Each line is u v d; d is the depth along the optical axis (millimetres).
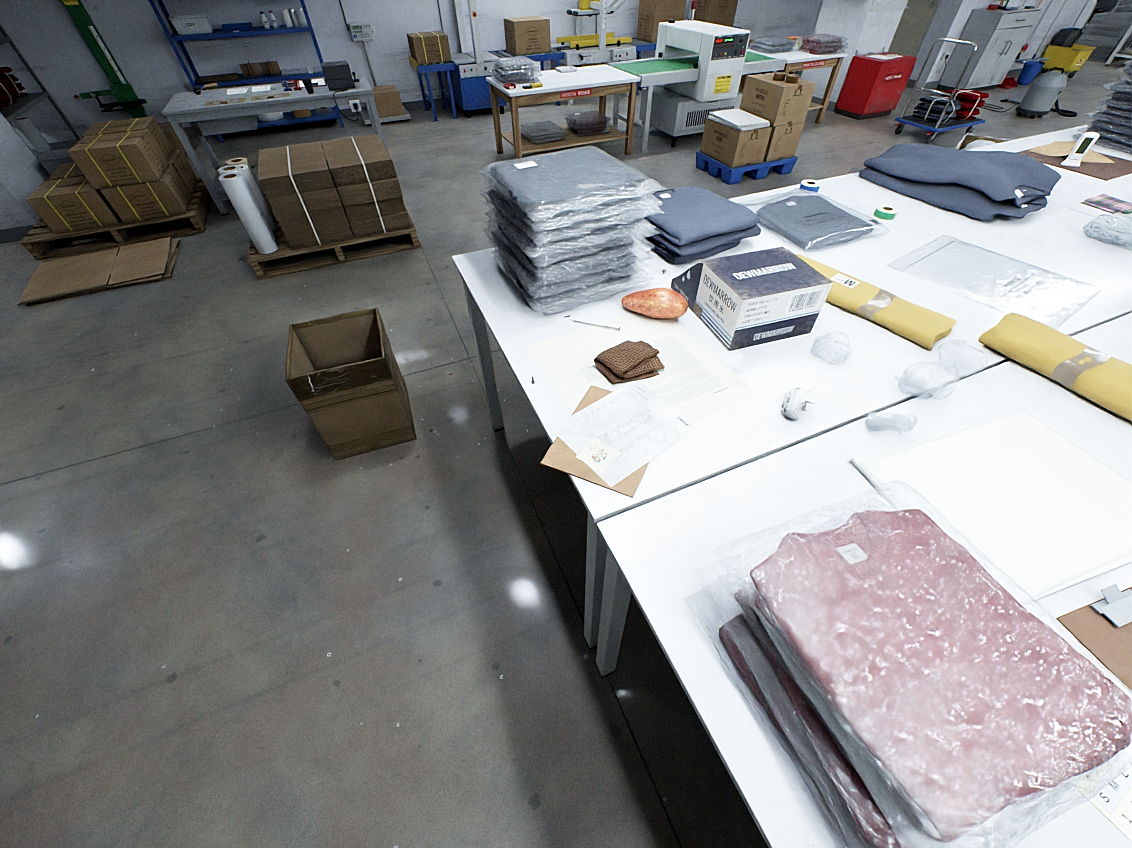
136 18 5060
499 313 1403
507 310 1413
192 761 1385
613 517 906
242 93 3933
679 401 1127
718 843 1242
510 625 1643
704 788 1322
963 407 1098
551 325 1355
